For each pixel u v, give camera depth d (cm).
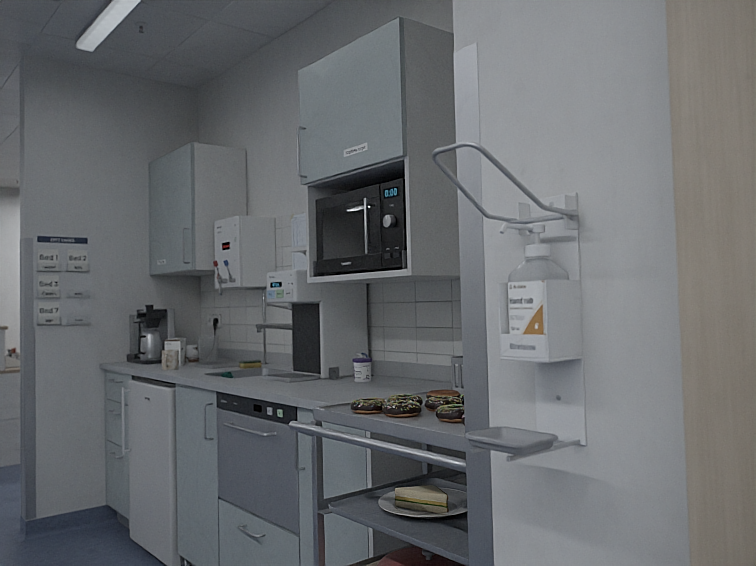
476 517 103.3
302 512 216.6
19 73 388.4
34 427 355.1
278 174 345.3
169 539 296.4
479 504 102.8
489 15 102.1
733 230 66.6
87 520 369.3
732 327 66.6
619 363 84.7
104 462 376.8
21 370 360.3
